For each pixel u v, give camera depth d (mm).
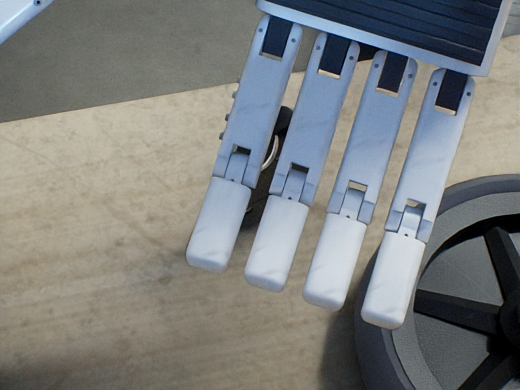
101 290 565
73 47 1788
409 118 624
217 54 1794
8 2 425
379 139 433
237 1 1848
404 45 423
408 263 427
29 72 1761
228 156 436
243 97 436
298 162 434
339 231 430
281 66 435
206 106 622
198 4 1841
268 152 542
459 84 432
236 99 437
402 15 419
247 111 436
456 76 431
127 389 541
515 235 570
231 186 433
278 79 435
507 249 561
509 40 654
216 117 619
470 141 619
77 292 564
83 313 559
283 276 426
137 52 1789
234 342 555
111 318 558
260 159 436
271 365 550
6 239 577
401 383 514
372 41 424
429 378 520
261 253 427
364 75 637
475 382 527
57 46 1787
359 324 538
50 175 596
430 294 549
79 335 553
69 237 579
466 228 562
